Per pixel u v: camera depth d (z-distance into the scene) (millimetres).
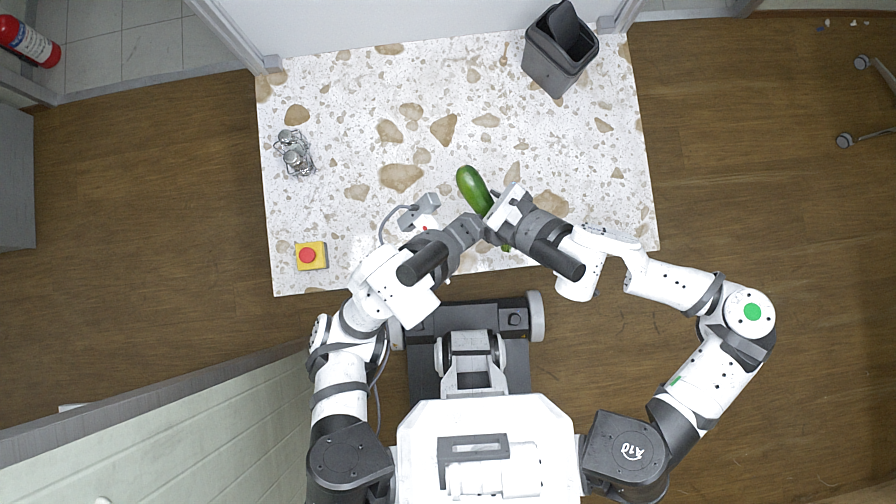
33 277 2012
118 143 2043
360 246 1293
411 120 1311
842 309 2010
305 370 1790
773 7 1992
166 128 2046
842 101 2058
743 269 2018
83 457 674
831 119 2054
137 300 2008
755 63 2065
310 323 2005
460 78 1317
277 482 1395
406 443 695
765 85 2060
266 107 1312
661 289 776
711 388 703
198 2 961
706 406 695
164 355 1997
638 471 652
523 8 1219
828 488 1969
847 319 2008
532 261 1292
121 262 2016
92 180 2035
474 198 963
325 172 1303
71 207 2029
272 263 1290
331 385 800
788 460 1976
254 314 2006
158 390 894
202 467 1008
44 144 2044
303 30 1193
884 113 2057
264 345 2000
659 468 645
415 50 1321
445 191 1301
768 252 2022
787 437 1982
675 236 2025
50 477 602
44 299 2007
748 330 707
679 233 2026
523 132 1309
